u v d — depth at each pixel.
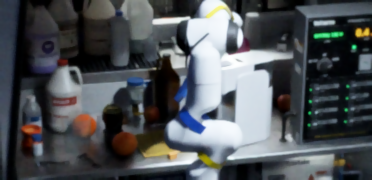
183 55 4.781
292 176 4.315
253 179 4.236
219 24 3.410
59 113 4.292
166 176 4.200
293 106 4.267
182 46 3.418
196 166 3.477
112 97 4.531
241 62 4.141
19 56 3.654
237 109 4.147
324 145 4.237
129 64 4.587
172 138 3.430
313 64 4.116
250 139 4.231
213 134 3.409
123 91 4.533
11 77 3.691
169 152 4.150
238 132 3.426
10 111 3.735
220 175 4.265
